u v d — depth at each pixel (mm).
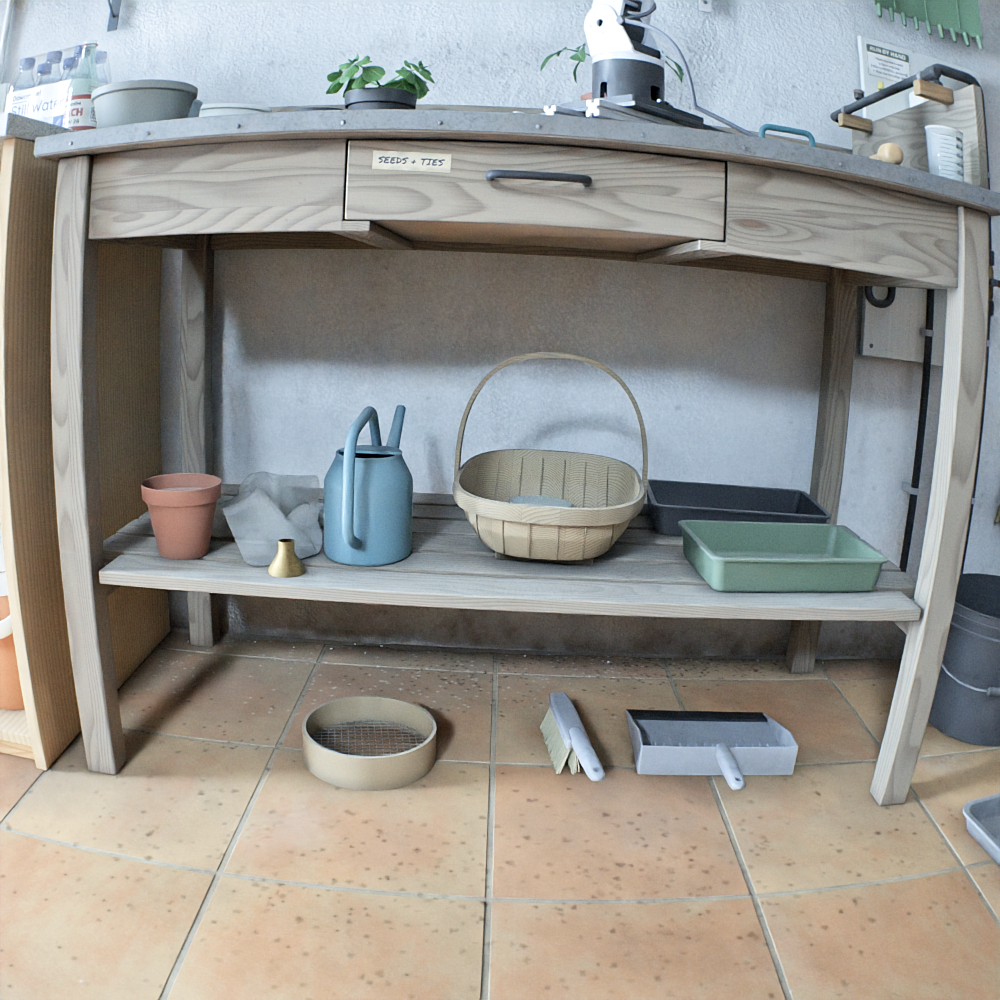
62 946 781
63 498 1055
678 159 947
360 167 963
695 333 1540
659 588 1120
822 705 1464
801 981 786
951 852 987
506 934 896
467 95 1453
